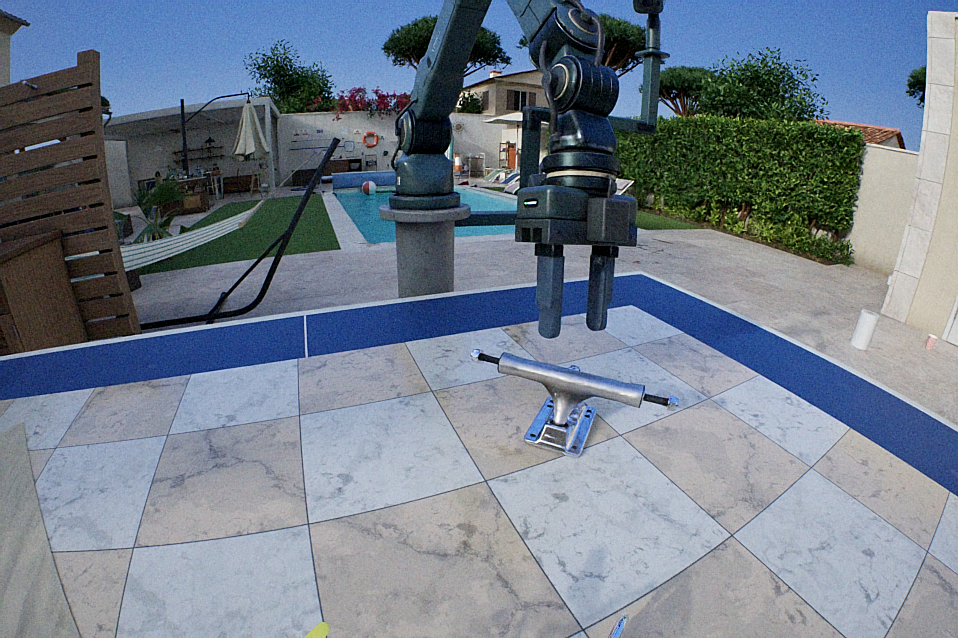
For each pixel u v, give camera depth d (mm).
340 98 12434
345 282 3128
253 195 10486
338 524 271
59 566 172
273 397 418
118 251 1384
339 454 344
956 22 1256
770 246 5613
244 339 548
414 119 644
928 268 2036
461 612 212
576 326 624
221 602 193
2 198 980
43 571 161
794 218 5437
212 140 9555
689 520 274
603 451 358
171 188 3422
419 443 366
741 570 223
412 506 294
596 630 197
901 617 146
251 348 524
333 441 360
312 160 13160
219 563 221
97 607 158
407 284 767
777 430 370
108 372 429
